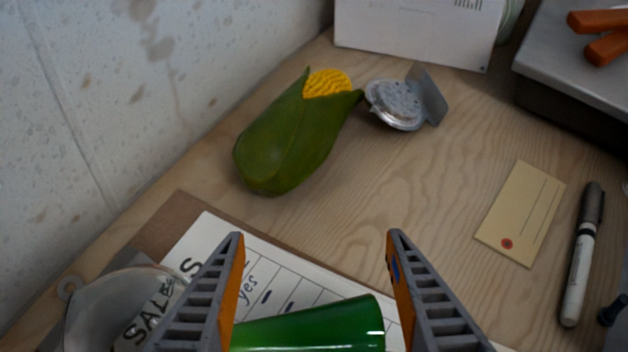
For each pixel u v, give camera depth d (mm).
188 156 400
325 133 358
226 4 362
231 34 385
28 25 223
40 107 255
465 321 132
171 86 351
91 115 294
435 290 148
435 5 427
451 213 356
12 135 245
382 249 337
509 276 319
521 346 284
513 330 292
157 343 127
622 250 326
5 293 282
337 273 322
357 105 437
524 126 418
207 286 157
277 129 335
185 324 135
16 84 233
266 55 445
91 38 267
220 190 375
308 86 369
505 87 455
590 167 384
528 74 382
